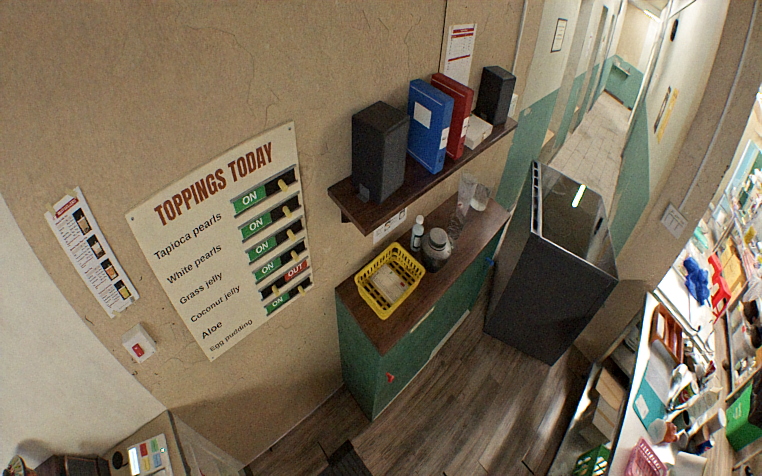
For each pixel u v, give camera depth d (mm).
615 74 6405
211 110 536
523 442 1569
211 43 466
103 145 388
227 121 575
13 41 162
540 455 1500
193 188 573
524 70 1541
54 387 430
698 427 677
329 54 670
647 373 928
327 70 690
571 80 2767
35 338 359
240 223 714
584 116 5094
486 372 1892
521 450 1539
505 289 1752
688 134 849
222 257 718
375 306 1083
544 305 1641
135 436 716
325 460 1536
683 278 1348
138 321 603
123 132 411
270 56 569
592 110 5475
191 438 979
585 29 2357
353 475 1487
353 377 1518
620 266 1470
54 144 302
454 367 1923
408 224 1392
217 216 652
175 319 697
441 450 1583
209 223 644
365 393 1448
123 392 637
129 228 499
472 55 1087
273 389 1254
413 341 1315
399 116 770
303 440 1599
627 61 5883
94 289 470
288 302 1011
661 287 1323
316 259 1031
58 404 449
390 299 1143
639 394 876
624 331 1400
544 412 1678
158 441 711
